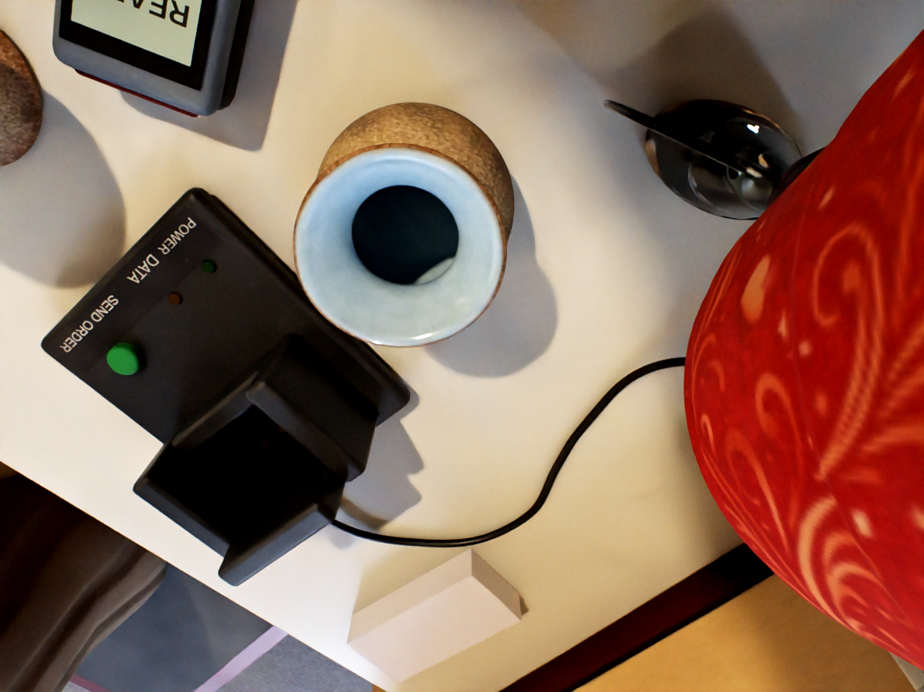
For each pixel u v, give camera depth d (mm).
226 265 254
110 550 540
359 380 280
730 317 53
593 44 232
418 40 231
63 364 276
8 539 481
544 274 274
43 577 484
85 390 300
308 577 360
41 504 509
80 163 250
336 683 1661
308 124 244
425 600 340
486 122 244
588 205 260
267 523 247
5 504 496
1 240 265
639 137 247
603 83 238
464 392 302
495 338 289
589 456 320
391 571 358
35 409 305
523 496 332
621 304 281
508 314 283
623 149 250
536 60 234
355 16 227
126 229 263
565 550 351
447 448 317
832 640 286
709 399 57
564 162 252
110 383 280
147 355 274
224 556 268
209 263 252
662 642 352
